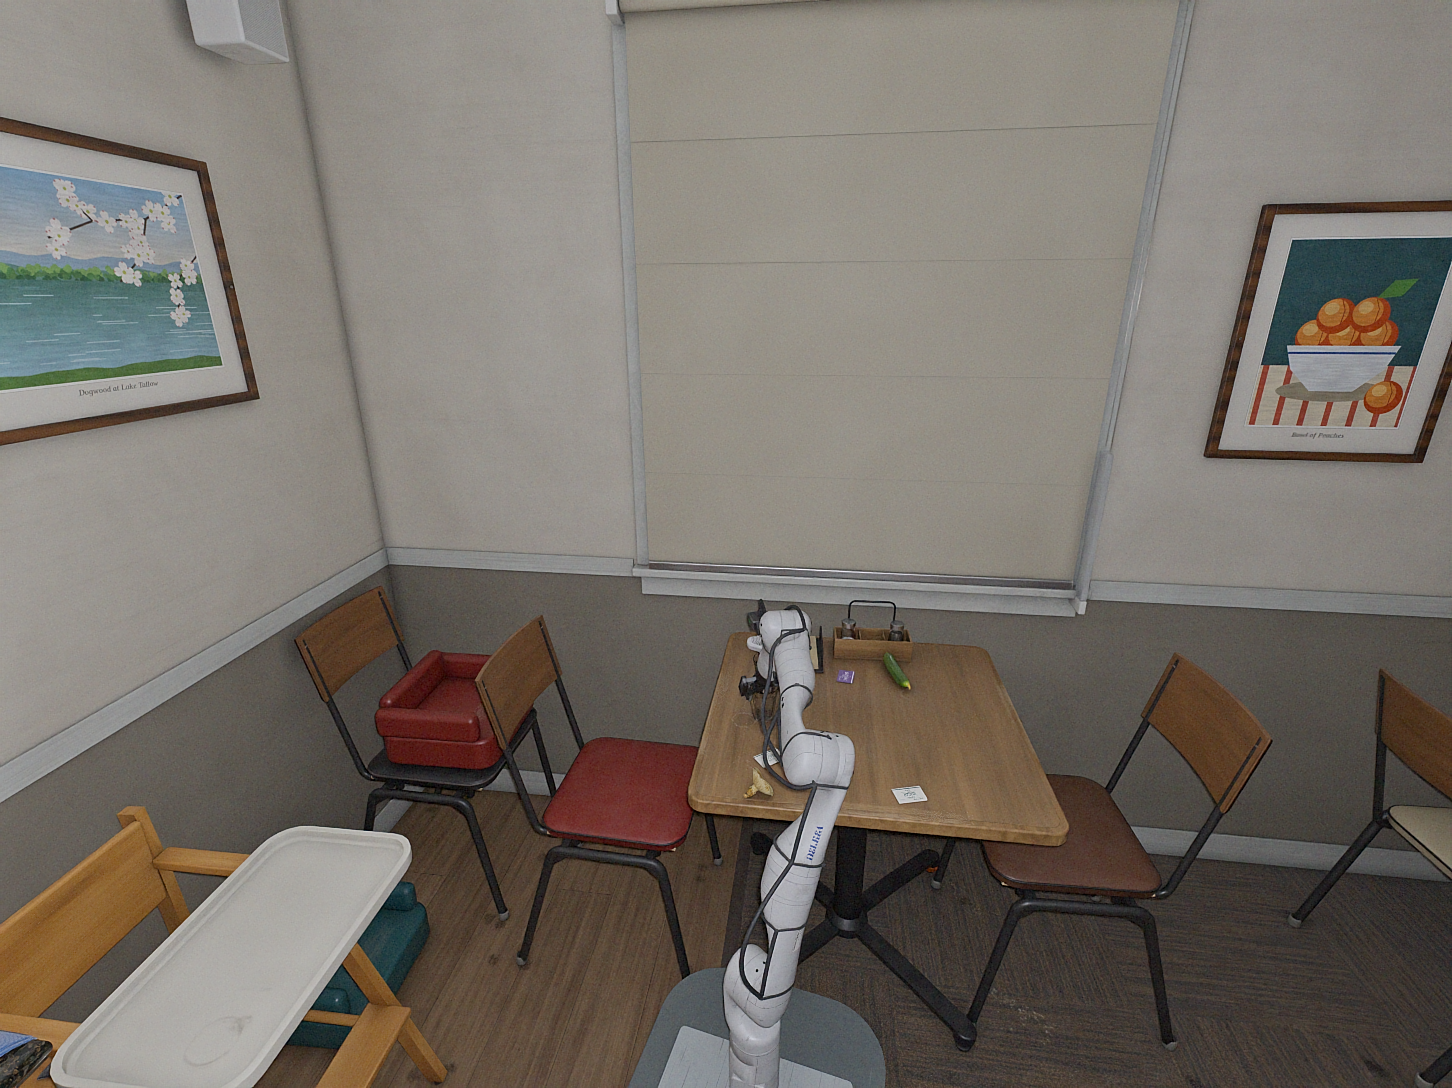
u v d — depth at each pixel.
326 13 1.744
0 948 1.065
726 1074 1.306
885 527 1.951
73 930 1.173
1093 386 1.750
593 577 2.177
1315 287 1.634
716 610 2.155
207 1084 0.929
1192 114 1.566
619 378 1.952
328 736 2.017
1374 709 1.968
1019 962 1.861
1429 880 2.116
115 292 1.343
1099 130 1.566
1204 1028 1.691
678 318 1.835
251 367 1.661
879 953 1.810
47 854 1.275
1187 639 1.976
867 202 1.680
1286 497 1.811
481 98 1.760
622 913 2.014
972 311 1.730
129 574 1.407
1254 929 1.955
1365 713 1.975
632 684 2.290
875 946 1.829
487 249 1.884
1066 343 1.724
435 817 2.391
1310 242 1.605
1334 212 1.572
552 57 1.707
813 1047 1.362
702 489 1.989
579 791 1.827
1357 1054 1.631
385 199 1.877
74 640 1.307
